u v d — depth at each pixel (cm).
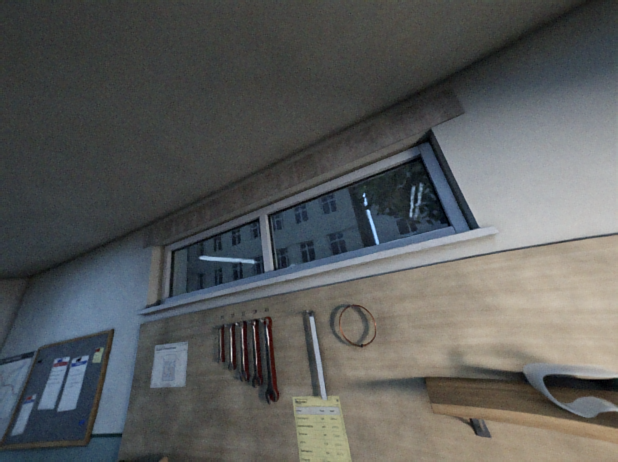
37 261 201.1
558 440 55.0
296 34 64.2
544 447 55.6
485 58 83.9
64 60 63.1
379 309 77.2
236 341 102.0
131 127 84.4
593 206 62.3
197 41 62.0
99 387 140.6
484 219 71.5
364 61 75.3
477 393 55.3
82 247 188.1
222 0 55.3
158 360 122.5
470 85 83.8
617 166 62.6
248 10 57.6
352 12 61.9
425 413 65.4
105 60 63.7
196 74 69.8
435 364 66.8
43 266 216.0
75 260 206.5
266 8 57.8
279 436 83.0
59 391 158.4
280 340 91.9
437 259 74.7
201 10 56.4
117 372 139.2
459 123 82.2
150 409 116.0
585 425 44.6
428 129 87.2
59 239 166.4
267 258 118.5
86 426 136.4
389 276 78.3
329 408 77.2
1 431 176.1
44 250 180.9
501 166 73.0
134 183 116.9
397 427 67.6
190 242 152.8
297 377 84.9
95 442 131.1
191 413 103.7
